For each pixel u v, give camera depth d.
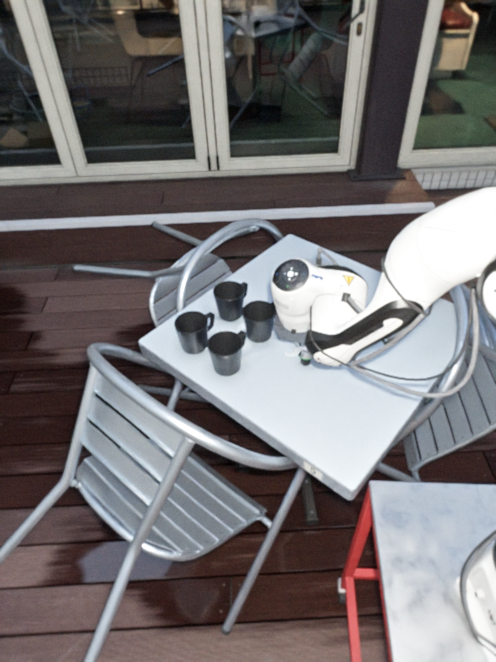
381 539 0.933
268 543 1.337
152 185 2.938
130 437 0.984
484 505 0.977
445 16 4.053
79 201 2.813
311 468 1.041
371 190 2.827
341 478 1.002
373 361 1.239
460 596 0.840
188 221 2.665
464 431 1.409
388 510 0.974
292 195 2.806
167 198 2.814
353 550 1.227
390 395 1.157
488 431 1.356
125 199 2.817
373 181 2.909
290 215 2.668
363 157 2.859
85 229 2.676
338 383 1.188
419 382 1.185
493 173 3.047
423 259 0.643
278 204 2.733
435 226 0.618
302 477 1.281
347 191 2.825
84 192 2.892
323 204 2.721
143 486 0.979
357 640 1.242
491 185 3.108
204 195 2.830
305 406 1.139
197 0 2.361
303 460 1.046
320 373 1.213
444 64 4.160
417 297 0.682
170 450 0.947
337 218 2.701
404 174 2.966
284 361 1.246
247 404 1.148
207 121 2.770
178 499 1.247
